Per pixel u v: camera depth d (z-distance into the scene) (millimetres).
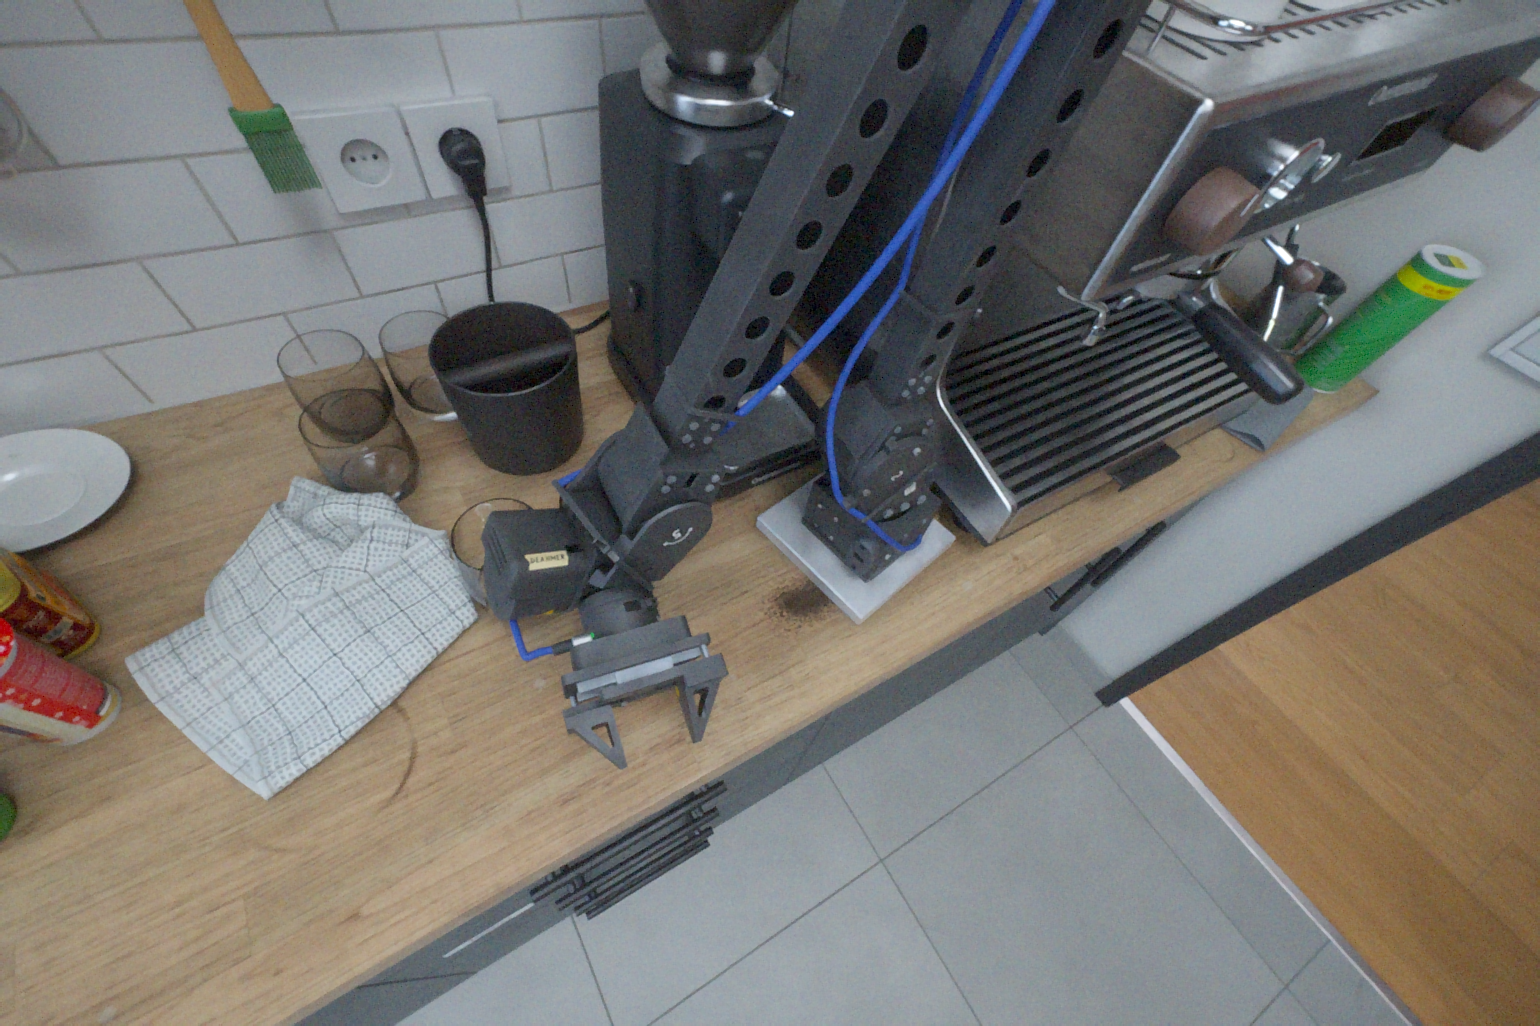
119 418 662
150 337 624
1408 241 845
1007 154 344
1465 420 863
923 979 1247
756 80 501
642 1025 1161
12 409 618
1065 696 1607
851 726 1090
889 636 623
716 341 344
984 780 1470
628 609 459
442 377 574
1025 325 747
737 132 496
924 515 602
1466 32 446
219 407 683
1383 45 416
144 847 467
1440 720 1690
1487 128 528
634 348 696
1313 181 480
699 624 608
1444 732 1673
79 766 491
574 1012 1161
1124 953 1311
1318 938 1371
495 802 505
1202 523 1213
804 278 329
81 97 490
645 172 512
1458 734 1674
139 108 508
